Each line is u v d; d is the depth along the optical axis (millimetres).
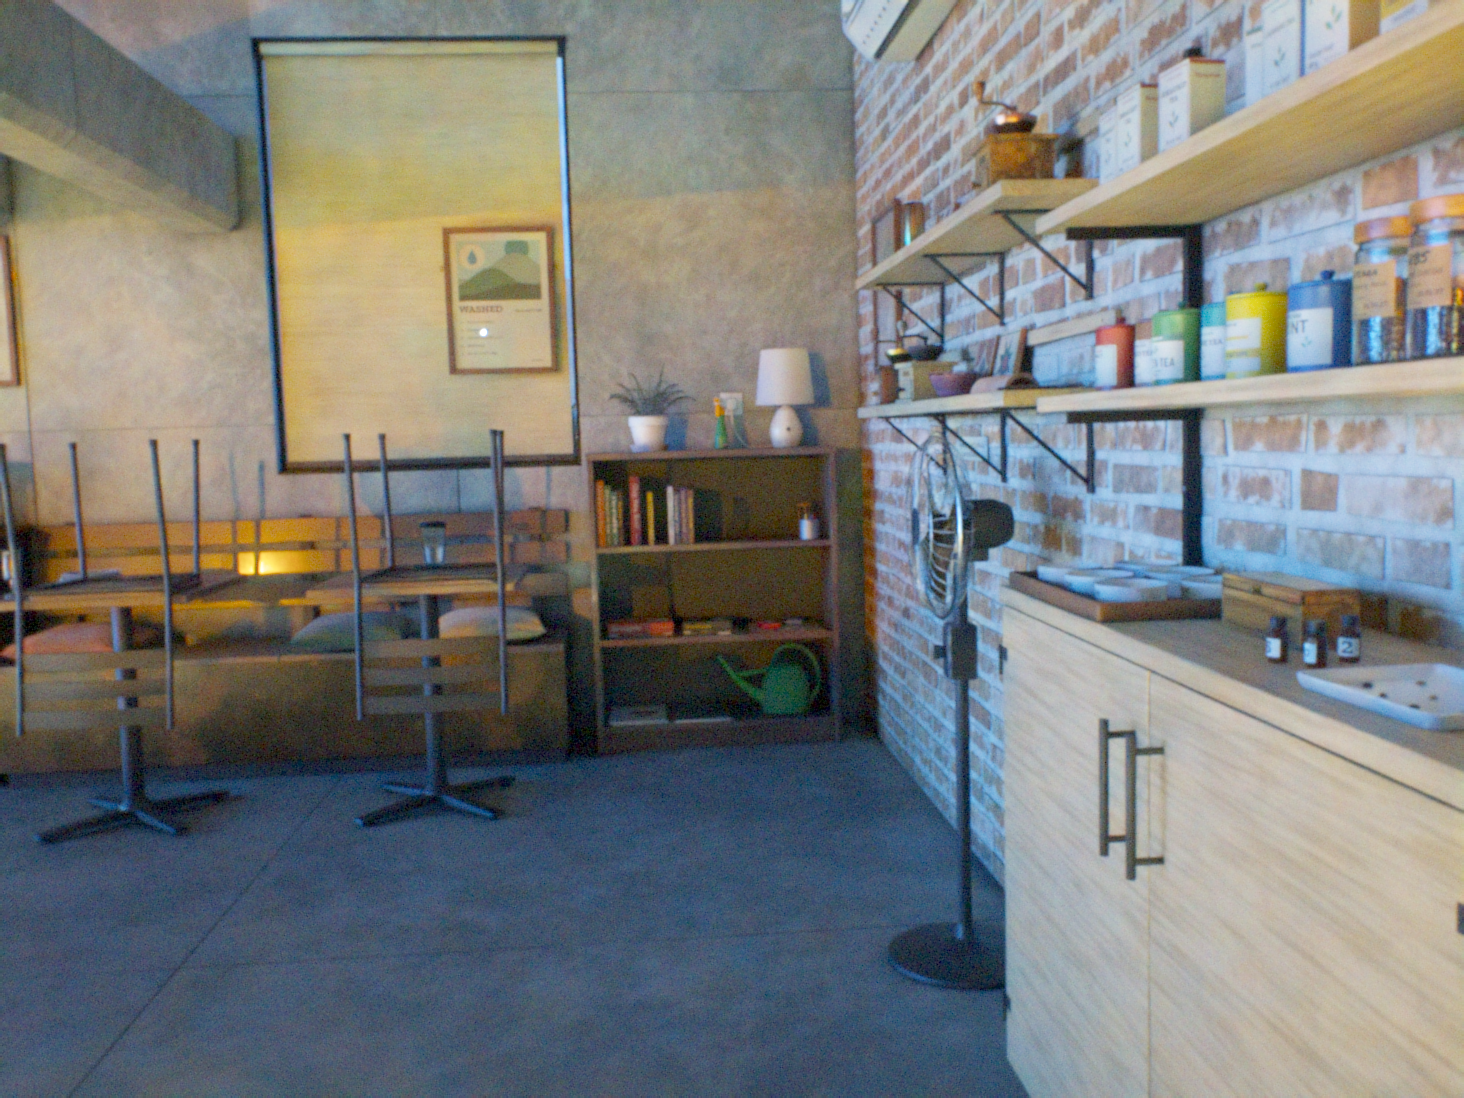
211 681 4467
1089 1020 1752
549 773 4494
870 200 4663
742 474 4995
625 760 4643
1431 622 1453
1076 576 1907
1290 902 1191
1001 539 2714
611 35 4822
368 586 3754
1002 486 3123
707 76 4862
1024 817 2018
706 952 2901
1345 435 1614
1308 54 1320
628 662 5026
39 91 3169
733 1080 2324
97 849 3786
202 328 4801
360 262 4863
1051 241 2710
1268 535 1818
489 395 4941
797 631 4767
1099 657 1663
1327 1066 1137
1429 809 975
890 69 4250
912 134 3957
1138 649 1522
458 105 4844
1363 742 1054
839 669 4787
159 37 4700
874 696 4957
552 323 4875
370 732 4525
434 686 4088
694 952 2903
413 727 4535
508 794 4243
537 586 4918
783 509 5020
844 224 4951
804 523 4769
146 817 3981
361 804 4176
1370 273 1232
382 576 3922
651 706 5006
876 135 4505
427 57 4821
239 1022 2618
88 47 3472
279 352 4893
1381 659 1364
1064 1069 1866
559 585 4924
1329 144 1433
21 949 3039
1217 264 1954
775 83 4884
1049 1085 1940
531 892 3319
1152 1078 1537
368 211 4850
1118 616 1667
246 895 3359
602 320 4912
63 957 2983
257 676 4477
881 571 4709
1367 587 1584
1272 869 1223
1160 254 2150
